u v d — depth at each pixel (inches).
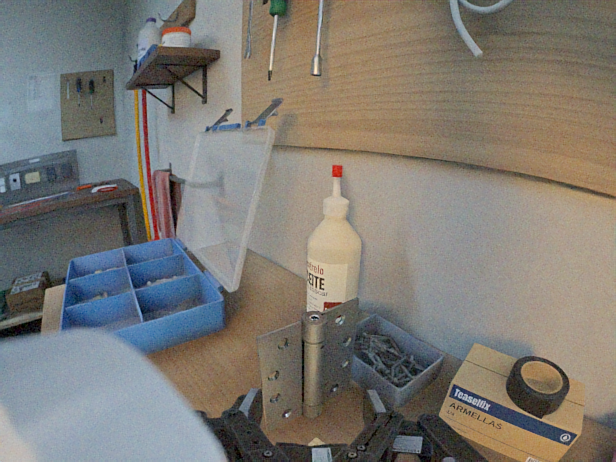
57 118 60.67
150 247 22.71
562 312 9.77
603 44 5.65
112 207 78.66
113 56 65.35
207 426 5.10
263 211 25.28
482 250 12.29
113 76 67.04
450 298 14.03
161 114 43.02
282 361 9.07
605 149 6.96
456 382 9.00
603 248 8.10
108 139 72.48
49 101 57.46
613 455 5.64
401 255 15.83
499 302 12.04
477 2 8.74
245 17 20.26
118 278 18.24
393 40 12.22
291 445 4.45
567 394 7.44
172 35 22.34
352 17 13.44
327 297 14.58
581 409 6.63
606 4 4.75
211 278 16.72
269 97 20.25
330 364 10.59
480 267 12.51
